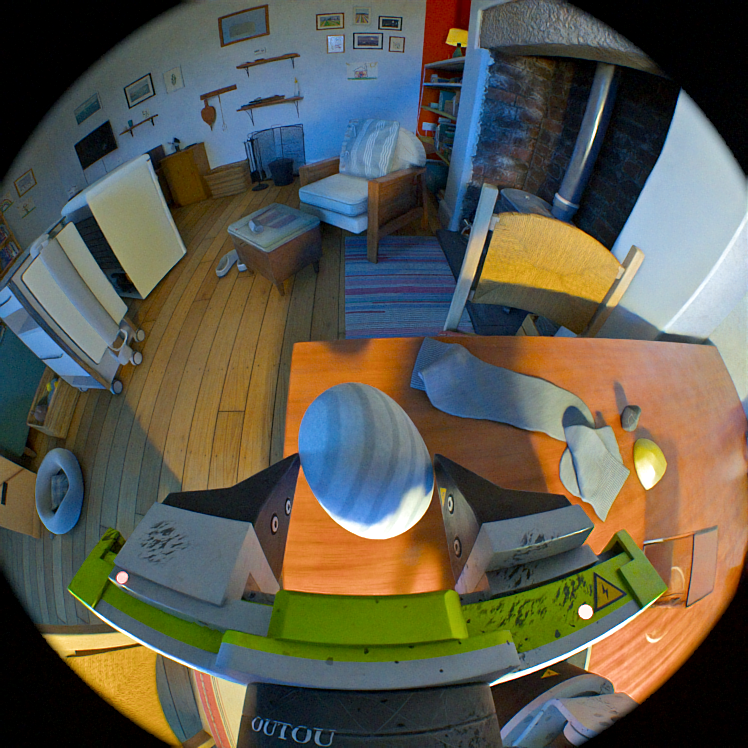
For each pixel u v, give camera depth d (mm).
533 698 64
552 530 62
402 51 1332
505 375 279
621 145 550
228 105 1617
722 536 131
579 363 295
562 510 68
